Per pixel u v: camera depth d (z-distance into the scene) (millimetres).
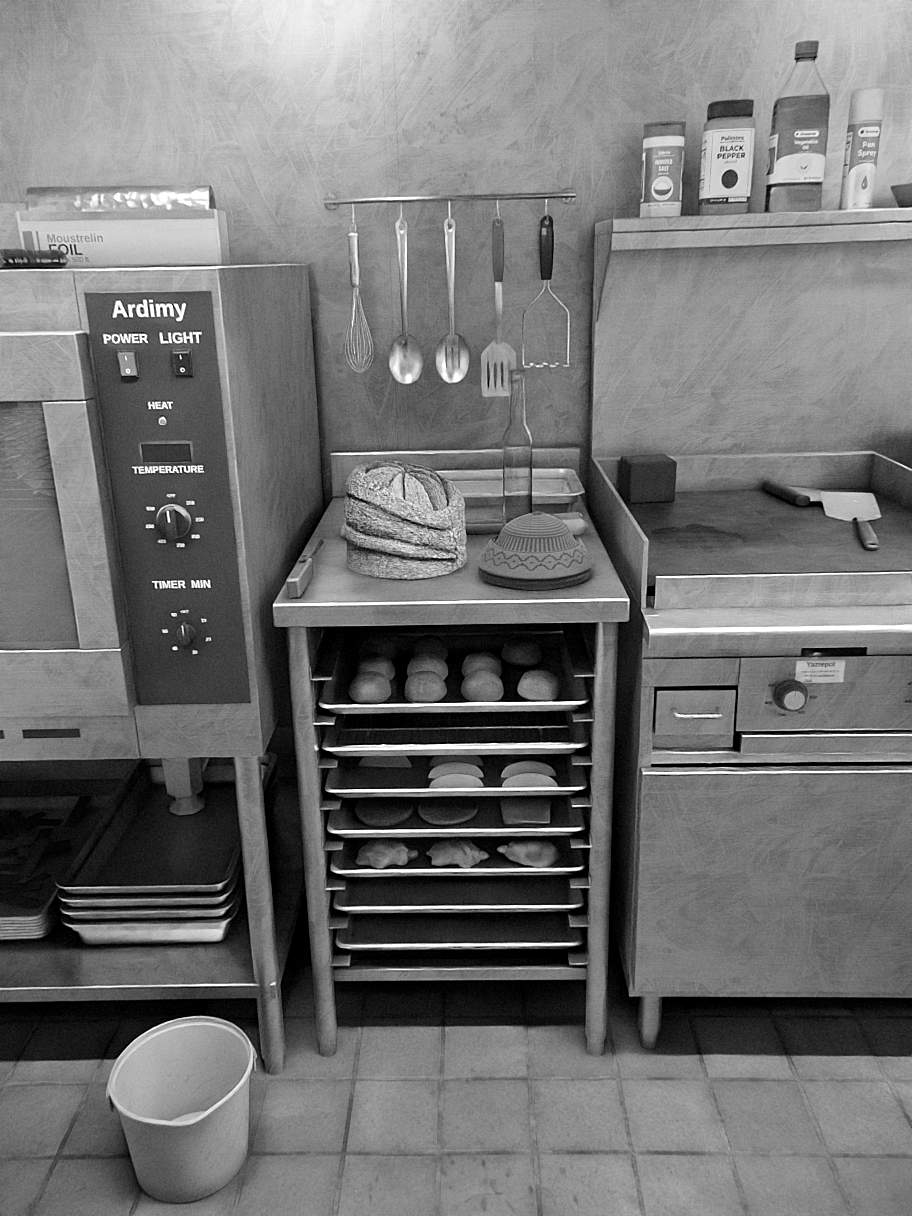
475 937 1915
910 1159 1684
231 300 1466
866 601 1611
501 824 1834
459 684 1832
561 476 2237
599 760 1703
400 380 2217
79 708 1560
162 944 1925
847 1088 1824
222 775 2341
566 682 1830
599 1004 1863
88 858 1986
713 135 1910
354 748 1731
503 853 1890
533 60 2077
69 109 2124
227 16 2063
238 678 1585
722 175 1925
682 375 2191
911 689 1622
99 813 2302
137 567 1529
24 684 1549
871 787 1660
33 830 2241
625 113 2105
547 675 1749
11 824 2256
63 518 1463
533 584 1630
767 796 1669
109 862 2042
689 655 1615
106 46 2085
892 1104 1789
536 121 2113
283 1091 1842
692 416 2219
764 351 2172
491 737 1807
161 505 1497
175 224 1743
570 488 2148
